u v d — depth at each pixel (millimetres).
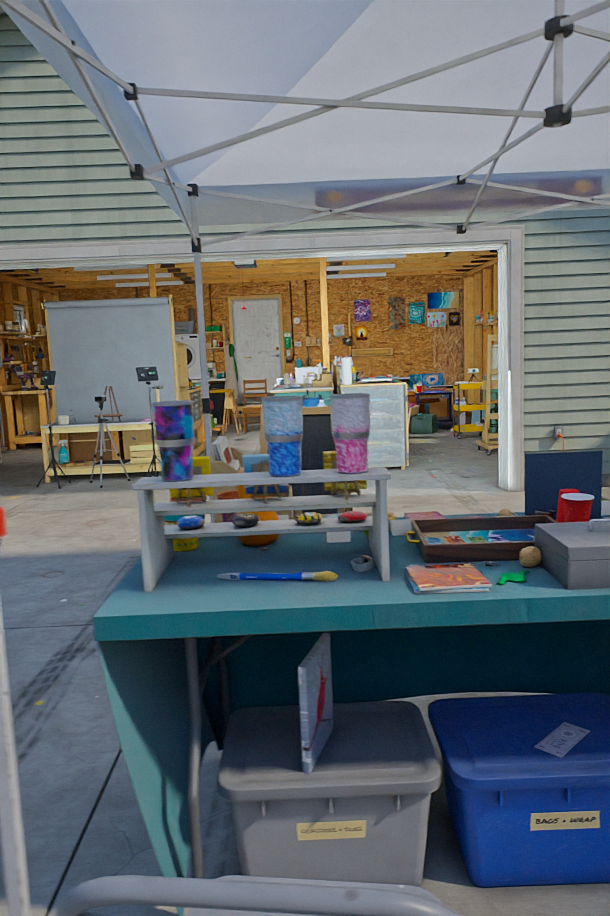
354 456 1553
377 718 1868
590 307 6071
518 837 1640
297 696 2241
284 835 1630
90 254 5929
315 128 3306
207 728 2117
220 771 1652
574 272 6023
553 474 2036
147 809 1540
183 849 1646
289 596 1505
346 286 13814
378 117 3234
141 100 2505
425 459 8338
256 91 2824
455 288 13856
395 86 2317
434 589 1480
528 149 3469
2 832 1160
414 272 13593
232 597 1514
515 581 1531
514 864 1656
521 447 6216
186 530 1791
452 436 10472
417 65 2994
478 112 2320
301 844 1636
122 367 8062
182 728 1860
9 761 1146
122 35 2029
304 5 2332
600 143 3470
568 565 1469
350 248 5950
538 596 1444
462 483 6735
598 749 1687
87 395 8104
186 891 622
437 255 11182
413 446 9539
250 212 3736
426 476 7195
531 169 3695
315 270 12379
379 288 13826
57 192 5887
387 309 13884
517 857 1652
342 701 2241
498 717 1849
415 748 1726
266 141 3387
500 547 1689
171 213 5923
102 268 10545
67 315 7977
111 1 1850
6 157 5851
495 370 8516
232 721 1876
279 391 8252
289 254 6087
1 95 5787
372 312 13889
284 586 1572
